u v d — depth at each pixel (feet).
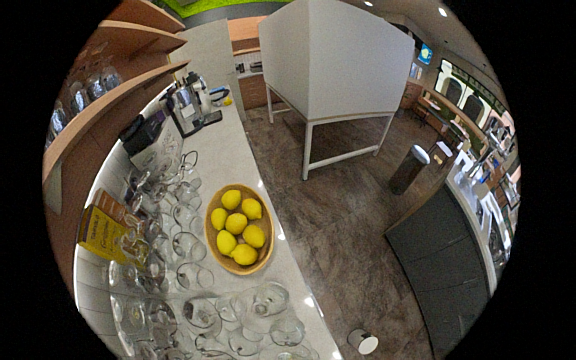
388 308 2.520
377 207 4.785
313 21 1.587
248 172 1.815
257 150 7.012
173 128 2.017
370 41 1.979
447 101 6.251
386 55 2.298
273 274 1.105
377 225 4.367
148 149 1.413
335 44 2.057
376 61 2.463
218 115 2.759
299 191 5.480
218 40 4.437
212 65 5.403
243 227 1.227
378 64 2.542
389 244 3.869
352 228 4.439
